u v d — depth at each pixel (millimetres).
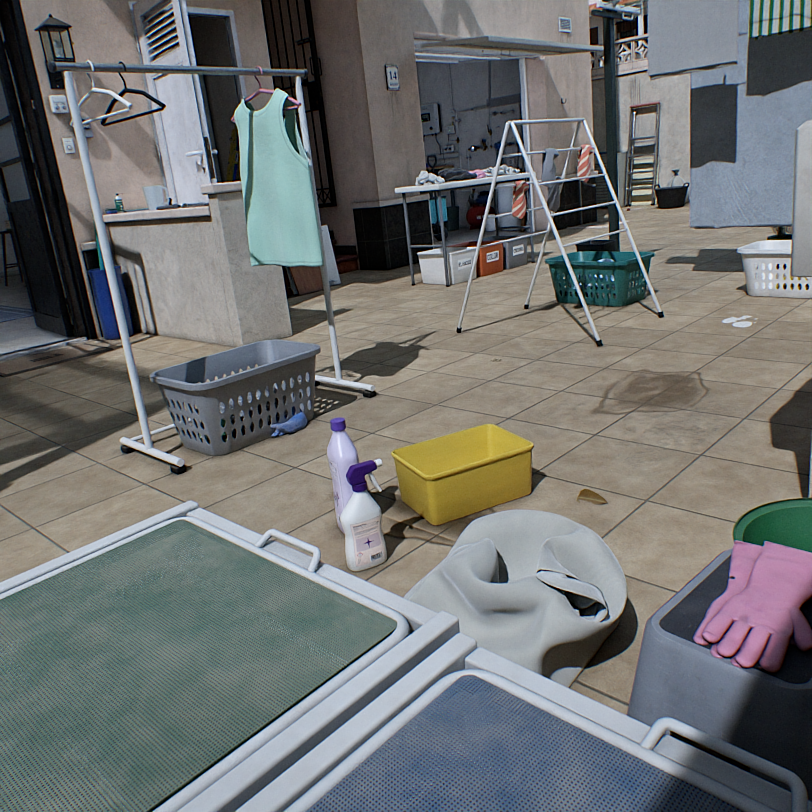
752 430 2141
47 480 2341
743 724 875
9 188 5073
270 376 2455
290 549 1135
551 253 6538
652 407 2416
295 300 5431
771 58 4008
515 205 3541
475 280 5468
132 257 4584
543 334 3573
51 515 2069
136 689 839
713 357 2899
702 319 3534
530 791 648
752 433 2119
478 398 2701
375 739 726
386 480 2064
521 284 5077
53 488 2268
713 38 3815
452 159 10129
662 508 1738
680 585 1428
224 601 1007
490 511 1814
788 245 4024
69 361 4124
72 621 990
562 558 1261
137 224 4420
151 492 2156
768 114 4094
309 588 1009
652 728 689
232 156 5736
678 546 1567
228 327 4025
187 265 4146
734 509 1697
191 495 2104
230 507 1997
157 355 4034
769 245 4092
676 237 6723
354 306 4912
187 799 681
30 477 2383
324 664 847
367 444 2357
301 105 2668
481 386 2843
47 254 4709
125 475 2312
